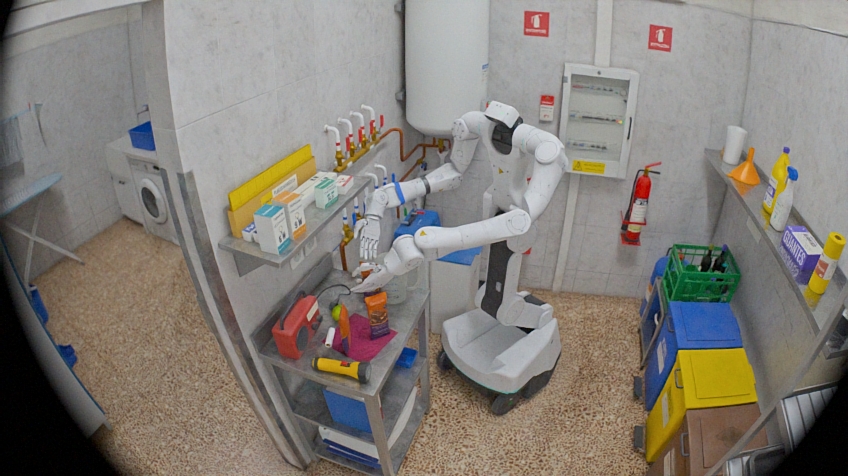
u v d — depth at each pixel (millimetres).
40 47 2240
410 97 2240
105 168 3323
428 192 1873
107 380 1639
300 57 1393
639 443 1535
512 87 2548
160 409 1607
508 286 1841
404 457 1648
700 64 2146
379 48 2012
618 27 2237
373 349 1307
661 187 2475
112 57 3239
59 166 2677
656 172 2369
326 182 1311
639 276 2726
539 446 1693
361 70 1861
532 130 1517
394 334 1383
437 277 2372
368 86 1952
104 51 3110
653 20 2155
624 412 1828
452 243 1345
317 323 1373
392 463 1493
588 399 1964
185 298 2615
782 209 1256
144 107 3646
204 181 1007
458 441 1755
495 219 1375
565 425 1808
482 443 1739
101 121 3217
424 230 1358
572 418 1849
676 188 2445
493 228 1361
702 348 1531
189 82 913
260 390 1241
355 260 2000
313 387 1513
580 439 1702
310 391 1489
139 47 3401
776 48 1636
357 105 1868
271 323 1308
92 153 3126
